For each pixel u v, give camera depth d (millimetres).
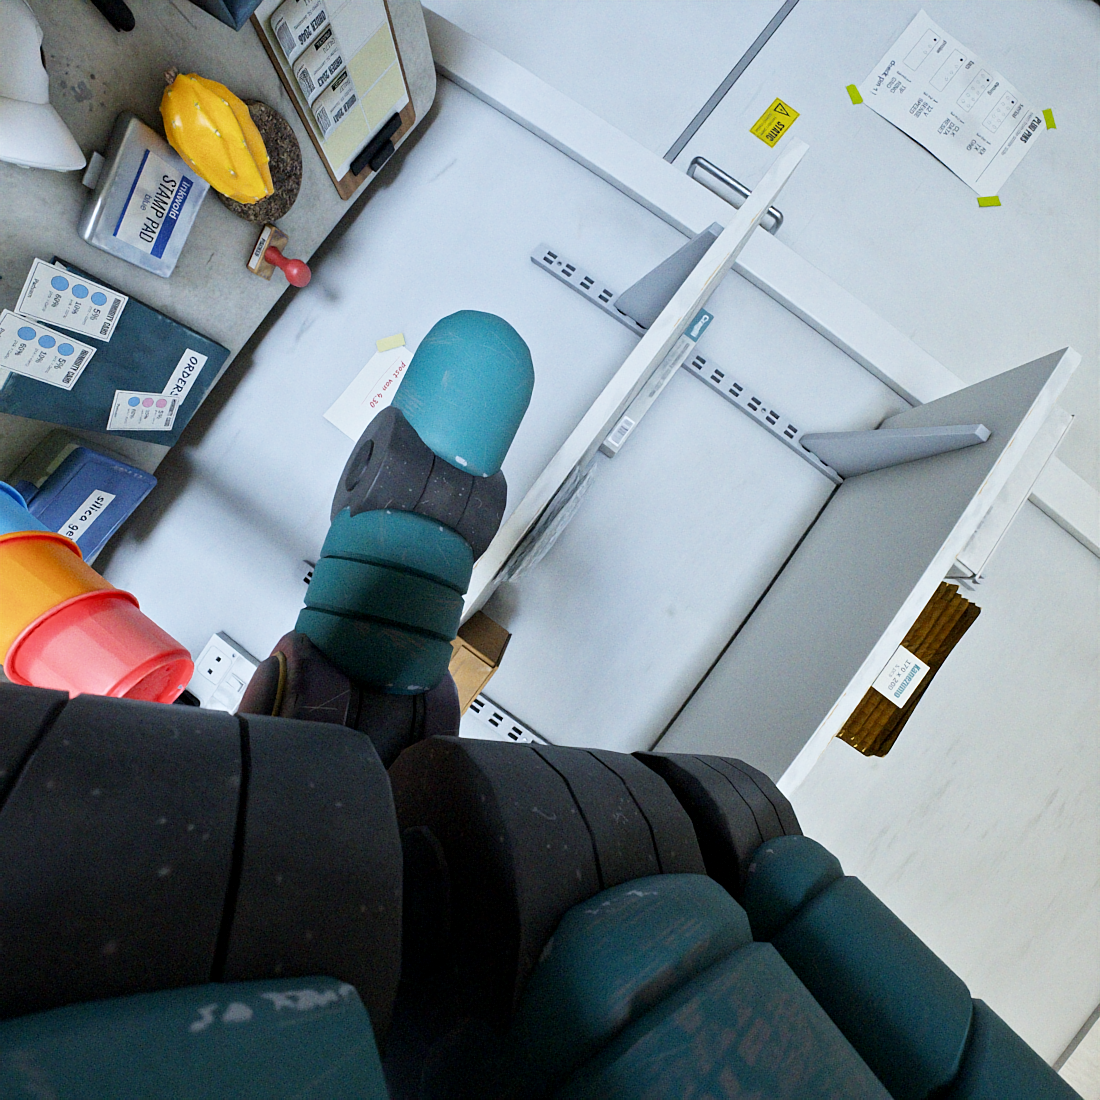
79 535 462
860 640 368
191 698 562
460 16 659
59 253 339
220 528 589
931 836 575
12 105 237
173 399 495
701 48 655
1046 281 645
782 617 500
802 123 652
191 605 588
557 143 582
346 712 73
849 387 585
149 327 421
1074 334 644
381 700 79
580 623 583
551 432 587
